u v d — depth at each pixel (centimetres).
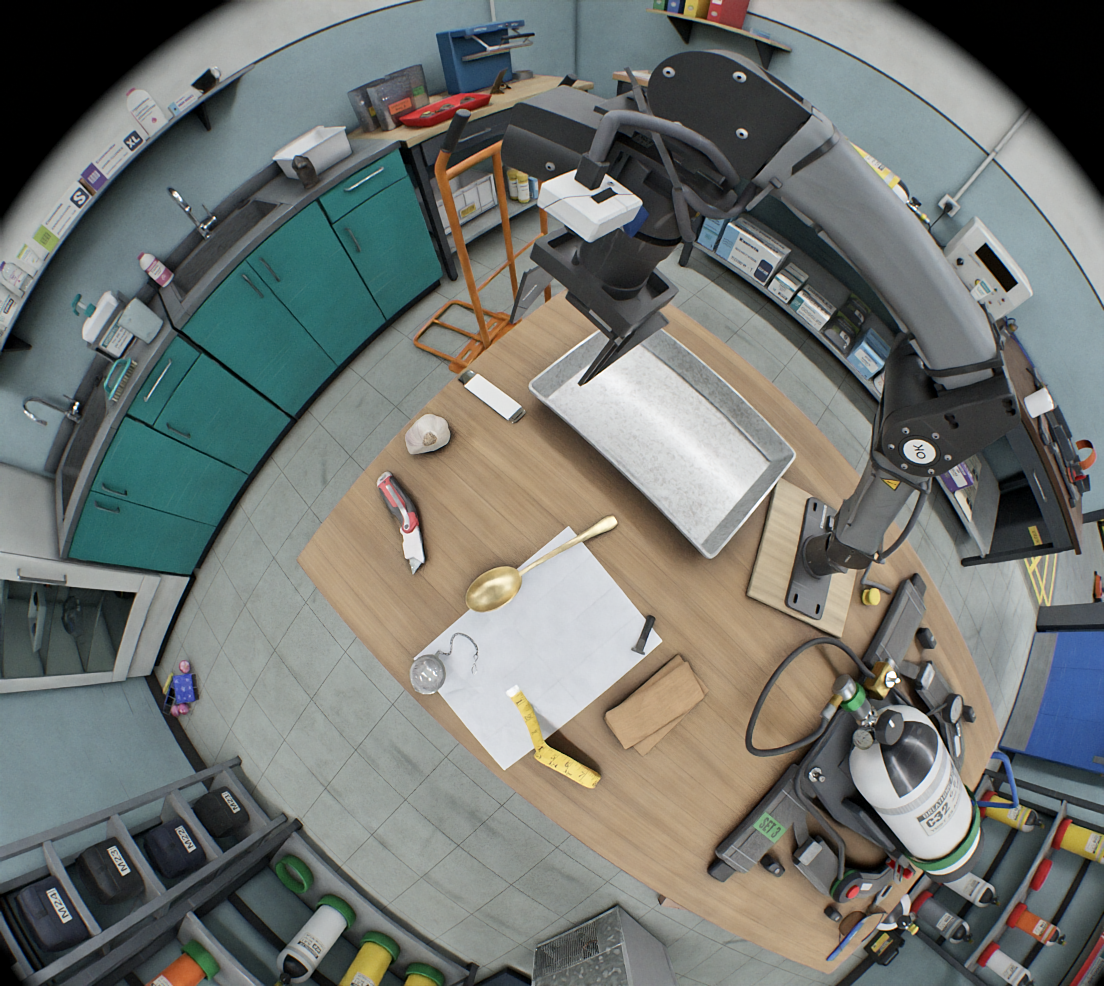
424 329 147.5
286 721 137.2
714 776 50.2
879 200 6.6
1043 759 83.1
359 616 52.4
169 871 61.7
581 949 111.7
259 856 98.4
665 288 23.4
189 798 109.9
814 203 8.9
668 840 49.5
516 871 132.2
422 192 94.1
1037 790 72.4
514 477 53.7
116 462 65.3
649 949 112.6
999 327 59.5
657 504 48.7
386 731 137.0
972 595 138.3
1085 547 139.0
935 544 140.8
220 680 138.6
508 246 83.7
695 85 5.7
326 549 53.2
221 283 62.7
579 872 132.0
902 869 38.5
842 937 46.0
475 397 54.8
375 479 53.9
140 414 65.8
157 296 60.3
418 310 151.3
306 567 53.0
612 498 53.3
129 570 93.7
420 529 53.3
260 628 140.4
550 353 55.3
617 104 8.4
